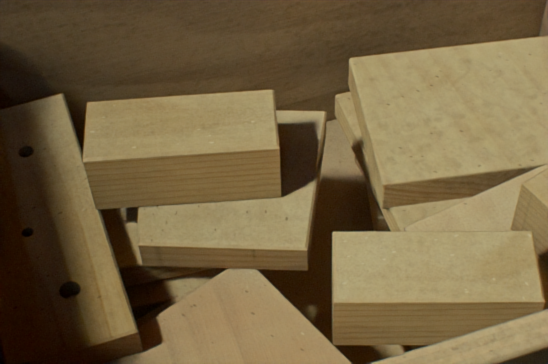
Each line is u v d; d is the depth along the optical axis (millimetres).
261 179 488
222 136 476
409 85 573
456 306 440
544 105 560
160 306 510
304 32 604
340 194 632
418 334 459
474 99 565
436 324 452
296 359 465
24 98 575
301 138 525
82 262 480
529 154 538
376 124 555
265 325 477
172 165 476
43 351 449
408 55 589
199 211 497
